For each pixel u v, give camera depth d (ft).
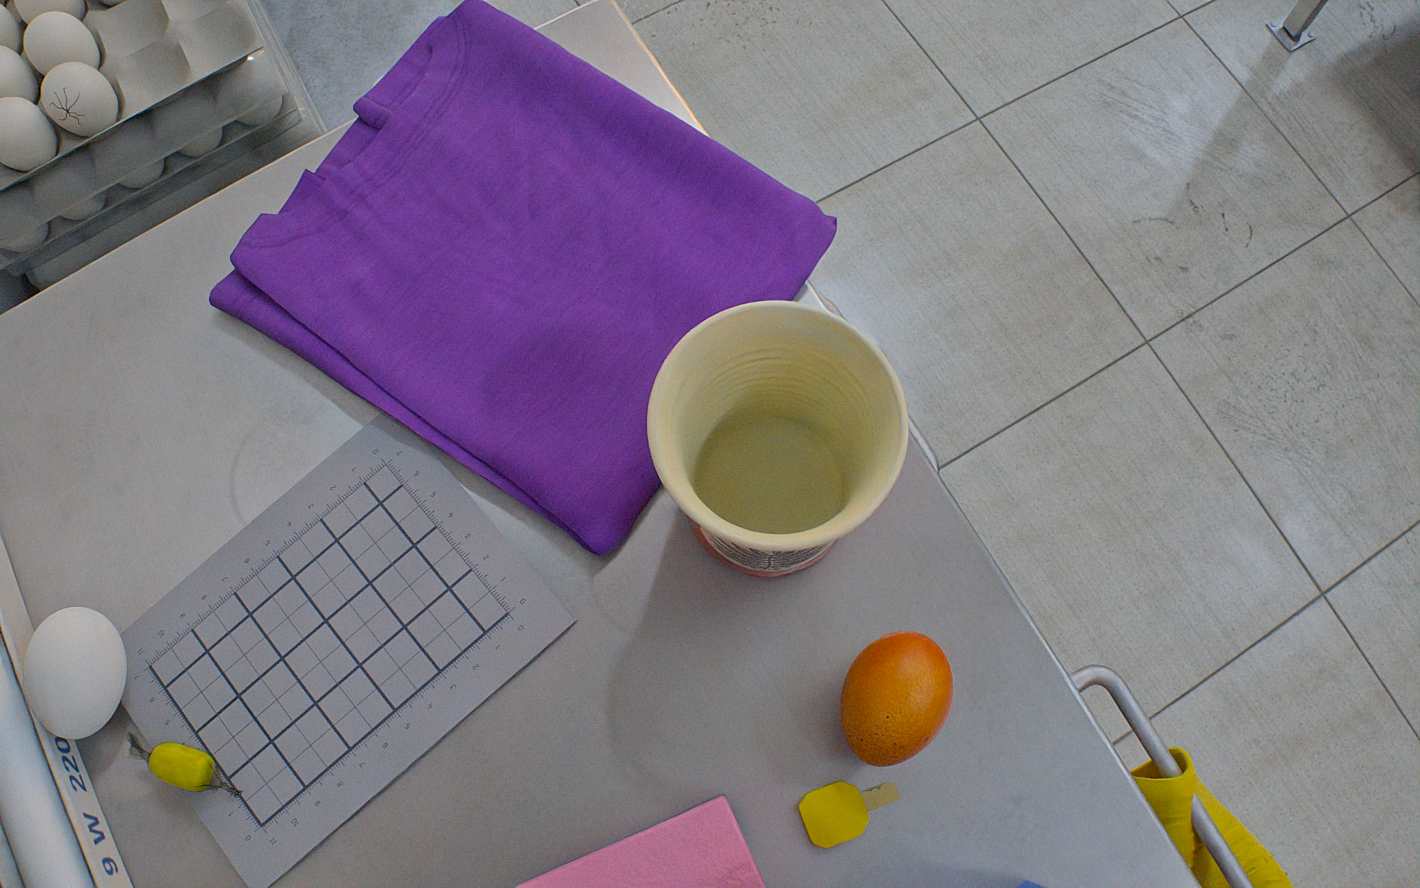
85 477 1.585
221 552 1.534
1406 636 4.194
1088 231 4.782
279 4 3.447
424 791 1.438
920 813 1.415
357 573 1.520
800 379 1.388
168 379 1.630
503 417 1.564
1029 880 1.383
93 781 1.446
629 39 1.795
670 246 1.624
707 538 1.388
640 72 1.774
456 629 1.494
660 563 1.526
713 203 1.650
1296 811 4.001
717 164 1.646
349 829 1.423
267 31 2.686
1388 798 4.000
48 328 1.664
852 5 5.183
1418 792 4.002
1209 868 1.610
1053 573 4.323
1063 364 4.593
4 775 1.358
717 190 1.649
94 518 1.565
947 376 4.589
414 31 3.390
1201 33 5.111
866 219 4.822
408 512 1.546
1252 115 4.960
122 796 1.439
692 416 1.357
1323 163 4.875
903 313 4.681
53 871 1.323
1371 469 4.415
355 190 1.685
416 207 1.670
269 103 2.388
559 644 1.495
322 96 3.325
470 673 1.475
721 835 1.309
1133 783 1.418
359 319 1.605
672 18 5.181
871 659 1.363
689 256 1.617
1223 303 4.665
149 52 2.236
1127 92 5.005
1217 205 4.813
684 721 1.460
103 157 2.265
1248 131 4.932
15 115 2.058
